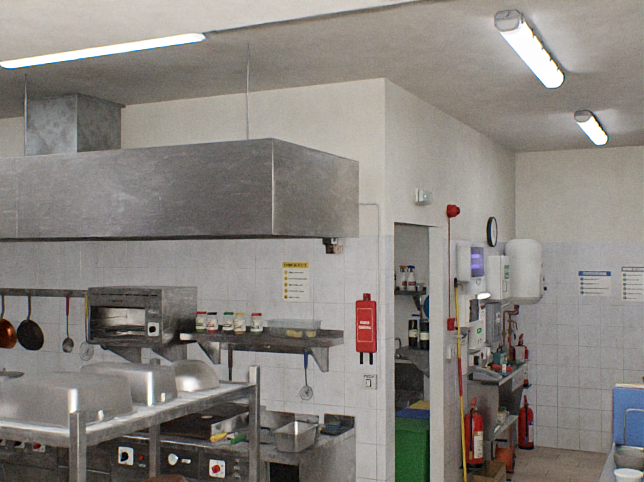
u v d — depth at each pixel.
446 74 4.383
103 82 4.568
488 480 6.021
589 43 3.746
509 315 7.303
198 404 2.354
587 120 5.477
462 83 4.615
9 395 2.104
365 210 4.507
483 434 6.000
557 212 7.615
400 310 8.309
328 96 4.618
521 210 7.766
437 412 5.492
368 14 3.284
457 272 5.798
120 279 5.283
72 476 1.895
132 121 5.253
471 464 5.806
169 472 4.193
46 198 4.193
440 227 5.497
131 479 4.308
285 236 4.548
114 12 1.792
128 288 4.776
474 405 5.899
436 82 4.586
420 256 8.219
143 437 4.258
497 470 6.485
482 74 4.385
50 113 4.948
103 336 5.007
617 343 7.363
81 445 1.898
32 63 3.763
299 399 4.680
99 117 5.038
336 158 4.237
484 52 3.907
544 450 7.499
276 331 4.740
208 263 4.974
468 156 6.152
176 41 3.379
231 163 3.686
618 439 4.142
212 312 4.763
